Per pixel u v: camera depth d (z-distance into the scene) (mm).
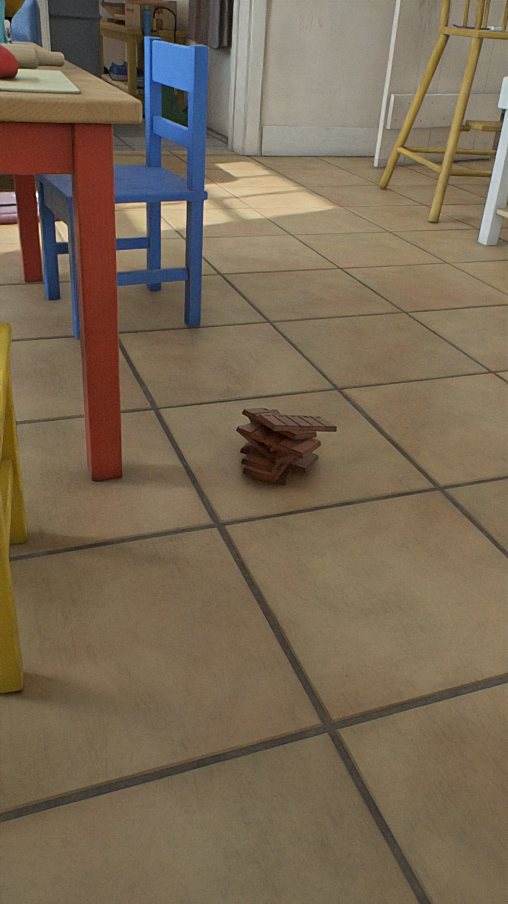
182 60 1414
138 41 4351
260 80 3374
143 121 4293
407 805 665
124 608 855
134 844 617
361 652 820
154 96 1584
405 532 1018
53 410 1250
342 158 3639
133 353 1472
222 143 3794
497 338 1675
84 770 673
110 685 758
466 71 2461
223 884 594
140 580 898
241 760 693
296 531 1004
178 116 4130
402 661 813
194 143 1426
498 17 3506
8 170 846
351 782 681
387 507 1067
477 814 661
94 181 872
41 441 1161
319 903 586
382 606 887
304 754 703
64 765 677
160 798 654
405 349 1584
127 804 648
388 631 851
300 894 591
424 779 688
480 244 2384
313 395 1364
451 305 1849
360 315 1751
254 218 2483
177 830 630
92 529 978
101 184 876
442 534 1020
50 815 634
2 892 578
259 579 914
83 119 810
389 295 1885
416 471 1157
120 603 862
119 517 1005
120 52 5907
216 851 617
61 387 1325
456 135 2506
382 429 1271
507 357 1582
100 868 598
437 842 636
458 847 634
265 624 848
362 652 821
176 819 639
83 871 595
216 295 1800
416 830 645
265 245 2208
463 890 603
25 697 739
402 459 1186
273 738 718
